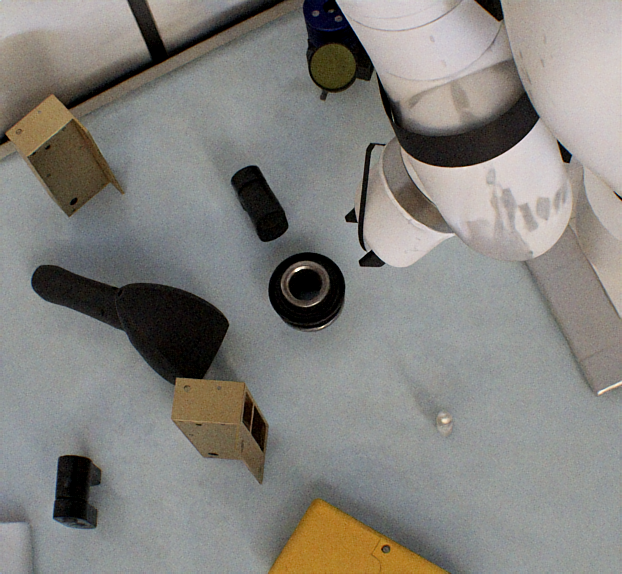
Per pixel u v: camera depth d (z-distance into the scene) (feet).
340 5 1.903
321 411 2.930
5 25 3.018
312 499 2.852
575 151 1.687
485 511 2.794
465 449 2.854
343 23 2.985
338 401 2.935
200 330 2.895
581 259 2.957
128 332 2.830
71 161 3.031
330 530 2.728
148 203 3.194
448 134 2.017
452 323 2.975
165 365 2.855
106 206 3.206
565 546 2.741
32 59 3.187
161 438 2.950
